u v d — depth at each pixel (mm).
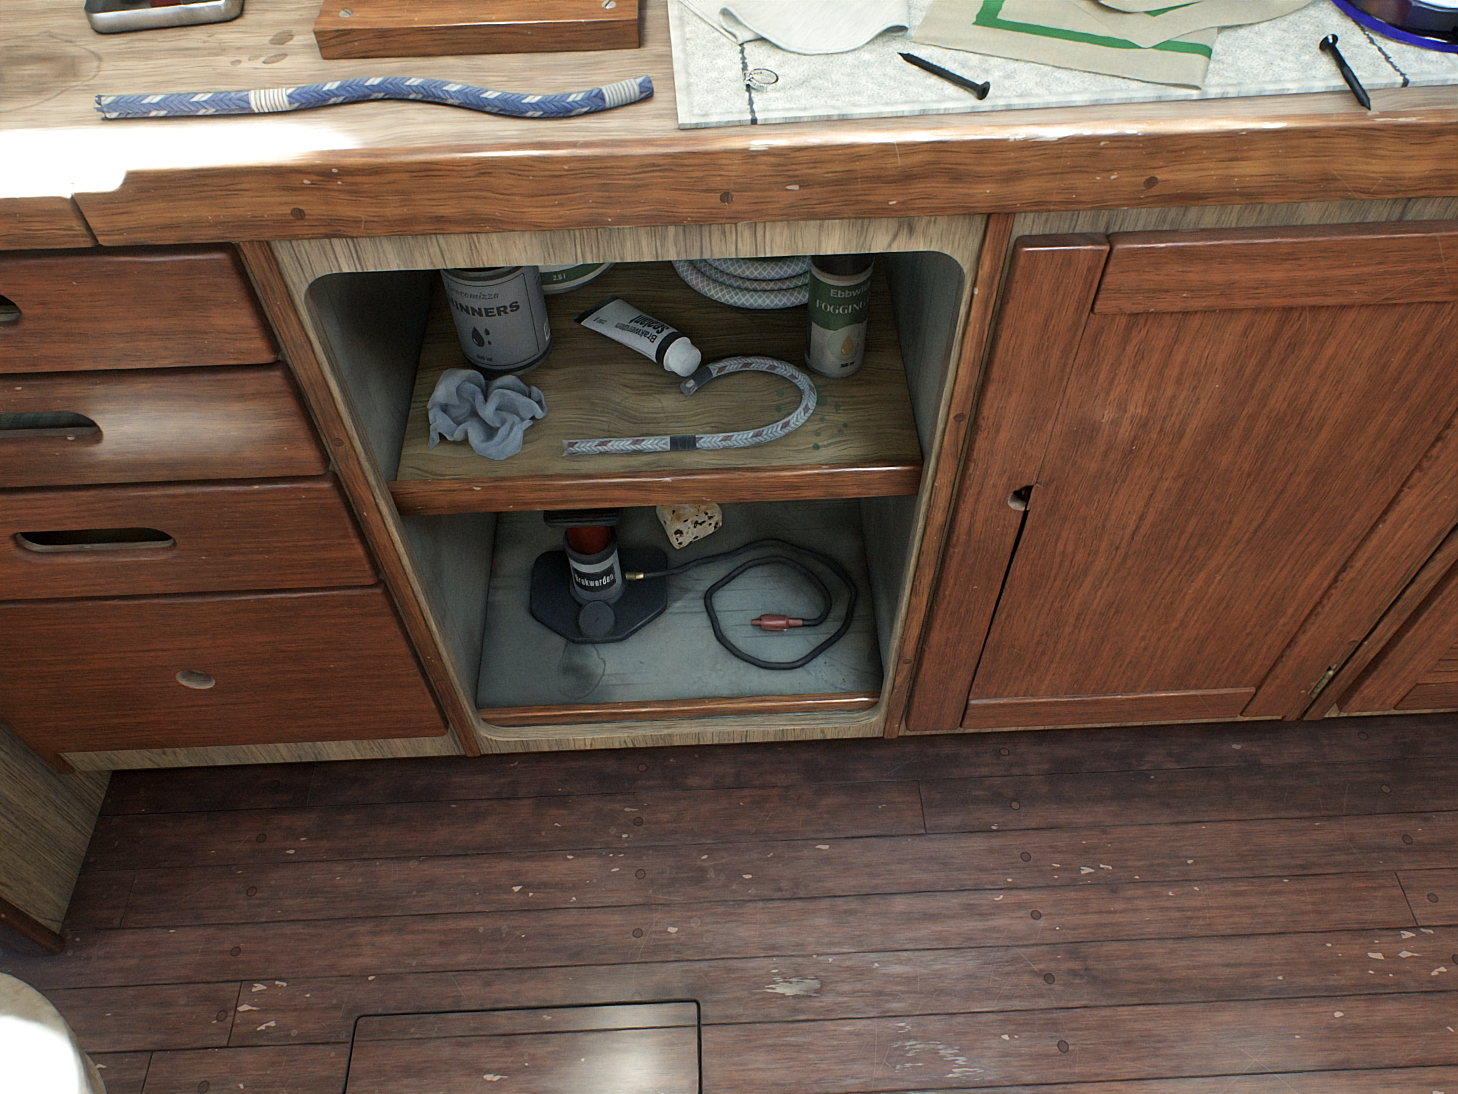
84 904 1292
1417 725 1409
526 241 727
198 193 666
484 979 1232
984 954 1241
